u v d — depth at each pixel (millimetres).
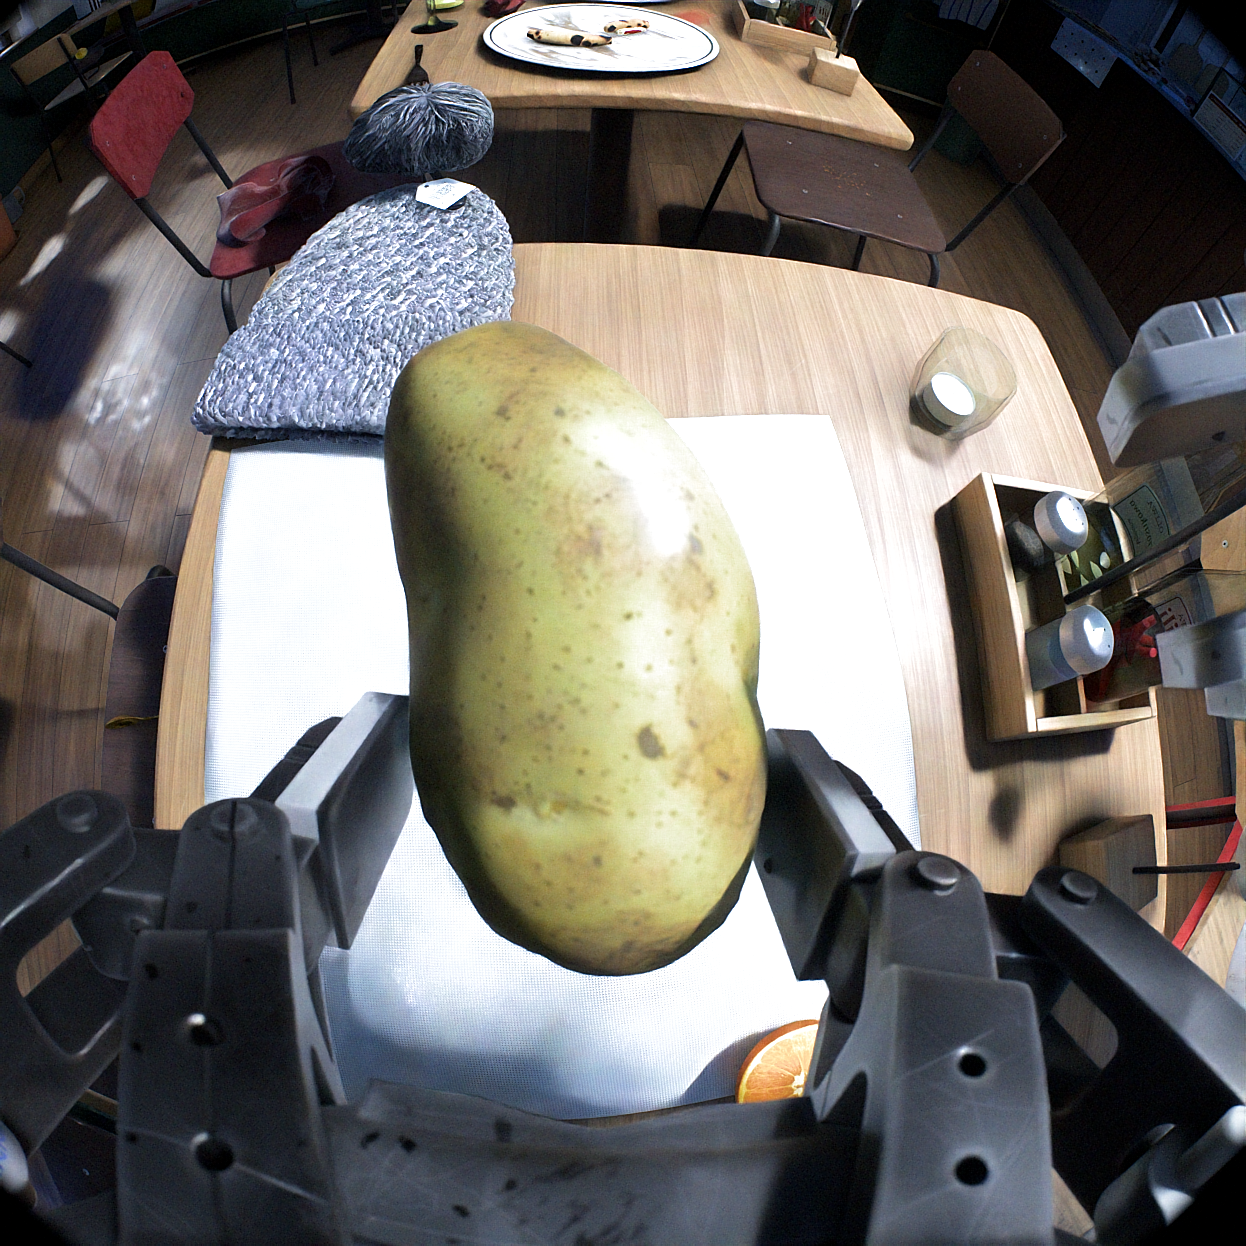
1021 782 322
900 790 316
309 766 69
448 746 77
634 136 1641
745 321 414
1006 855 307
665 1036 268
